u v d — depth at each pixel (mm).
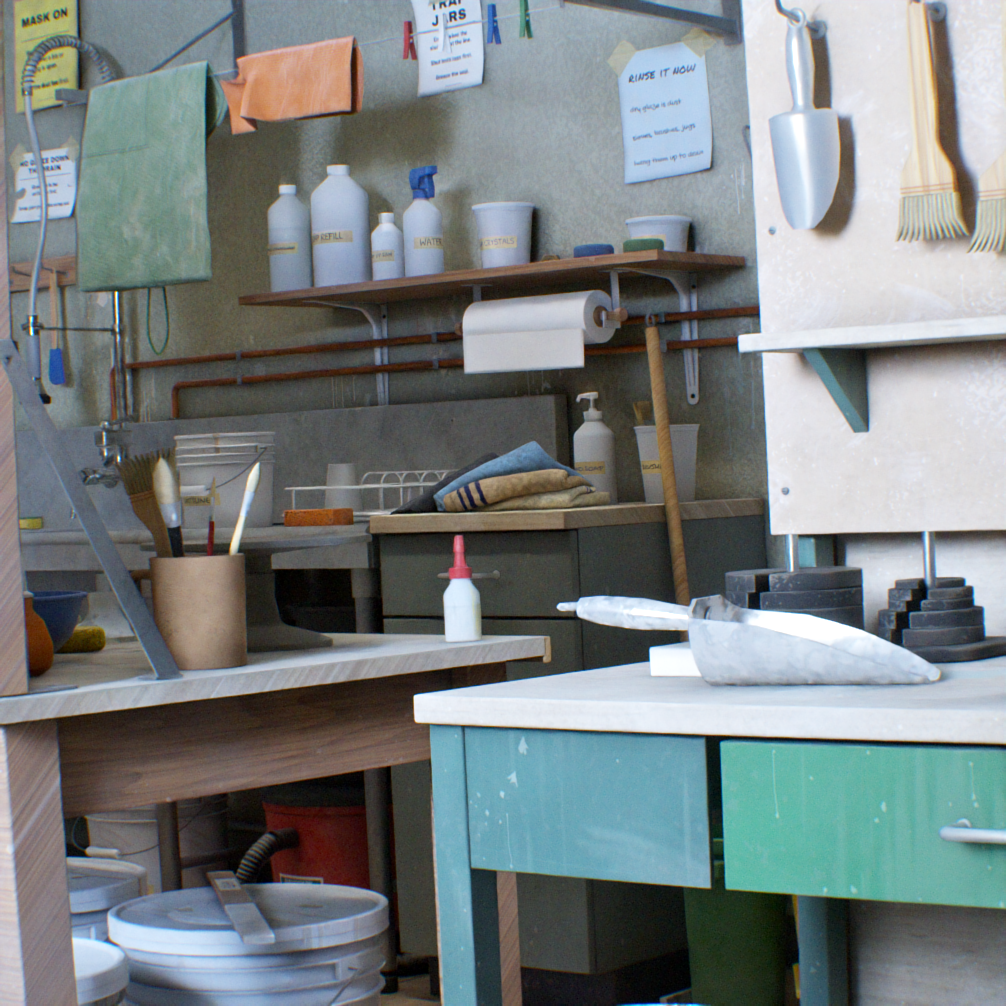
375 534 4306
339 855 4565
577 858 1735
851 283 2108
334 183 4791
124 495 5473
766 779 1617
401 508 4327
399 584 4261
